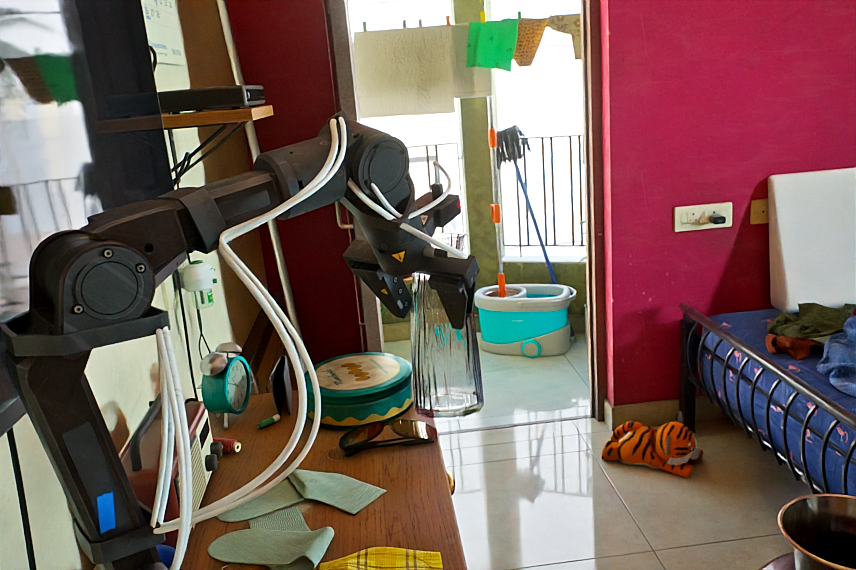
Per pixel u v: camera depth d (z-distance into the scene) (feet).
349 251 2.532
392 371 4.056
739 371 7.046
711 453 8.350
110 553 1.743
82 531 1.779
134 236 1.668
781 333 7.553
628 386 8.934
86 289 1.560
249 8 7.389
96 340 1.583
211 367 3.878
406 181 2.208
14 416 1.990
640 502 7.519
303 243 8.071
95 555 1.735
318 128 7.765
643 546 6.825
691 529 7.018
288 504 3.196
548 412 9.688
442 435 9.290
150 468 2.871
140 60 3.451
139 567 1.805
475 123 12.046
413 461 3.492
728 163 8.319
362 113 10.450
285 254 8.083
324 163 1.964
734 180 8.379
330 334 8.378
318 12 7.464
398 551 2.787
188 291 4.848
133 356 3.688
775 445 6.910
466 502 7.770
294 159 1.926
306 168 1.931
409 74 10.355
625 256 8.488
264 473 1.730
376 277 2.495
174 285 4.447
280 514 3.122
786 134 8.297
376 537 2.924
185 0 5.614
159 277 3.408
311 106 7.699
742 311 8.823
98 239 1.679
